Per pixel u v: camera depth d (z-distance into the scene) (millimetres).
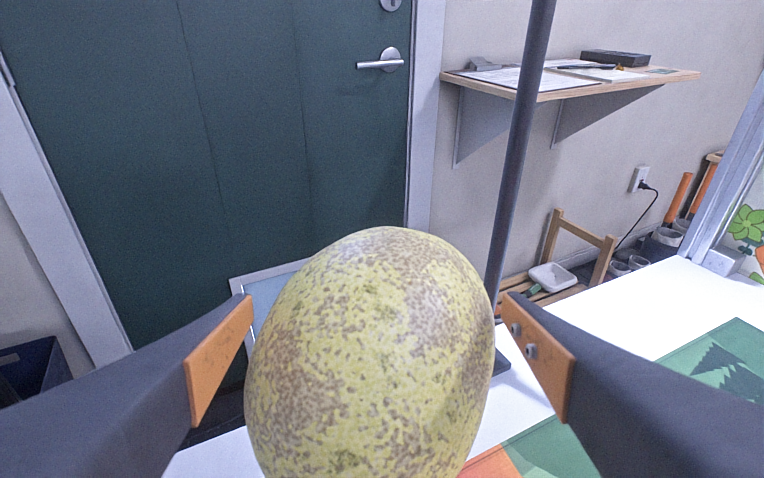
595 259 1939
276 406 94
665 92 1617
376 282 105
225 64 866
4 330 914
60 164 816
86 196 864
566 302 613
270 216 1084
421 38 1024
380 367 93
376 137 1118
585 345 80
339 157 1095
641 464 57
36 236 843
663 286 645
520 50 1198
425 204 1296
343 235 1225
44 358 942
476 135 1164
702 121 1847
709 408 58
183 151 910
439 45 1056
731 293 630
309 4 885
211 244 1045
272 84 929
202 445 420
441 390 96
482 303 118
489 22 1106
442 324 102
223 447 418
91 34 744
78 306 950
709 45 1603
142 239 960
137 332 1067
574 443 420
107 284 972
